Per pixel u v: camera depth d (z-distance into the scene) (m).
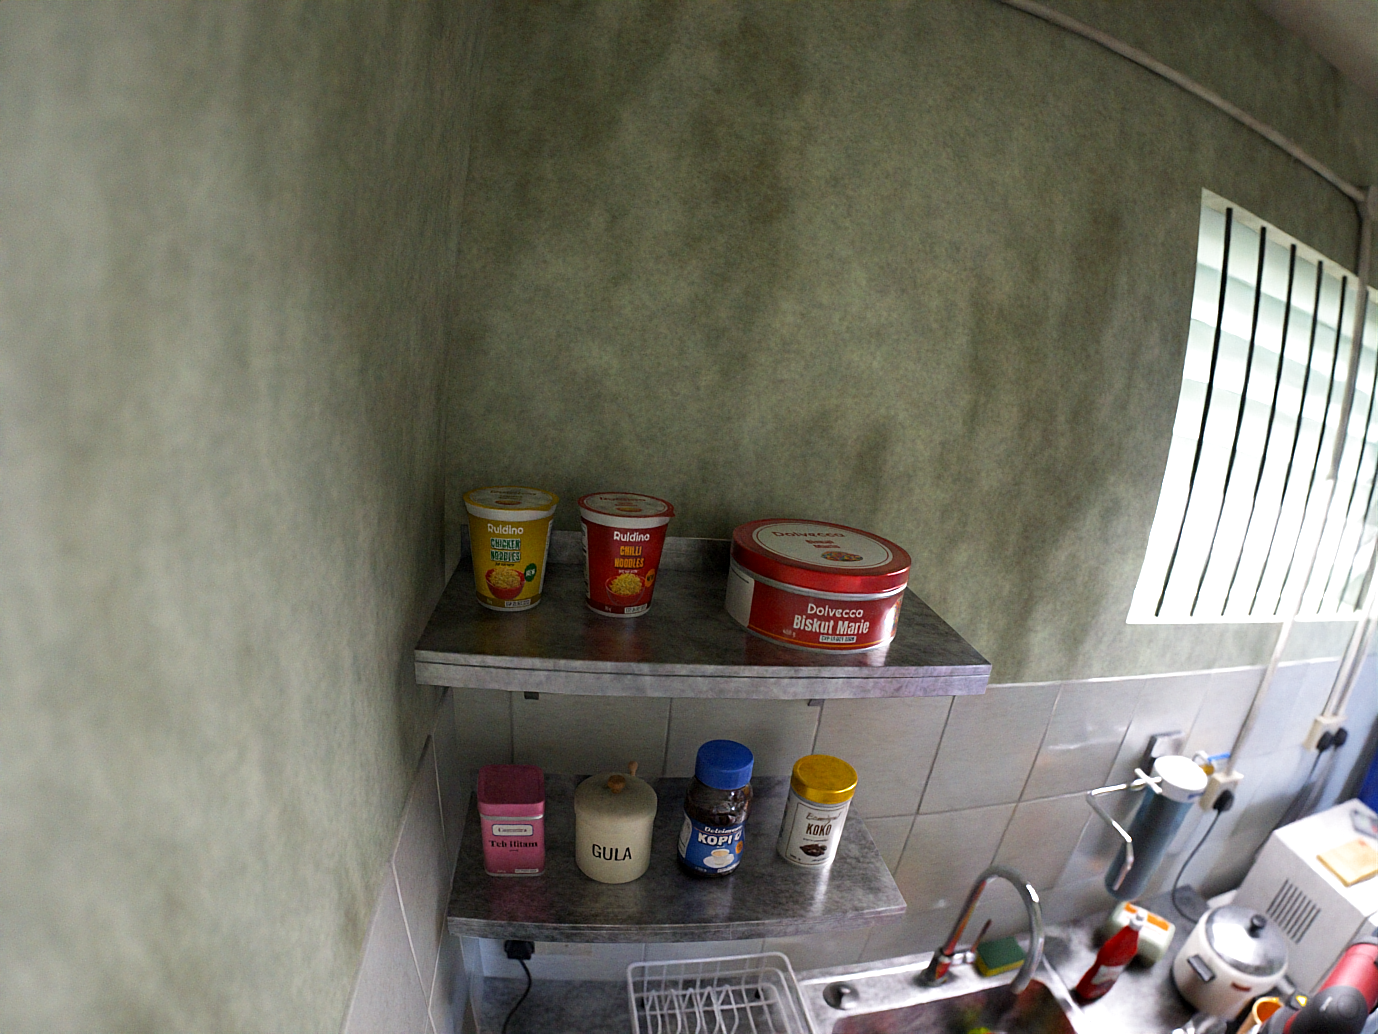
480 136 0.633
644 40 0.621
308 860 0.335
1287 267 0.882
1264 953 0.848
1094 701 0.985
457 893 0.688
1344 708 1.147
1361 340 0.891
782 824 0.819
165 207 0.171
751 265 0.720
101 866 0.150
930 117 0.684
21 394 0.121
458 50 0.499
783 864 0.805
